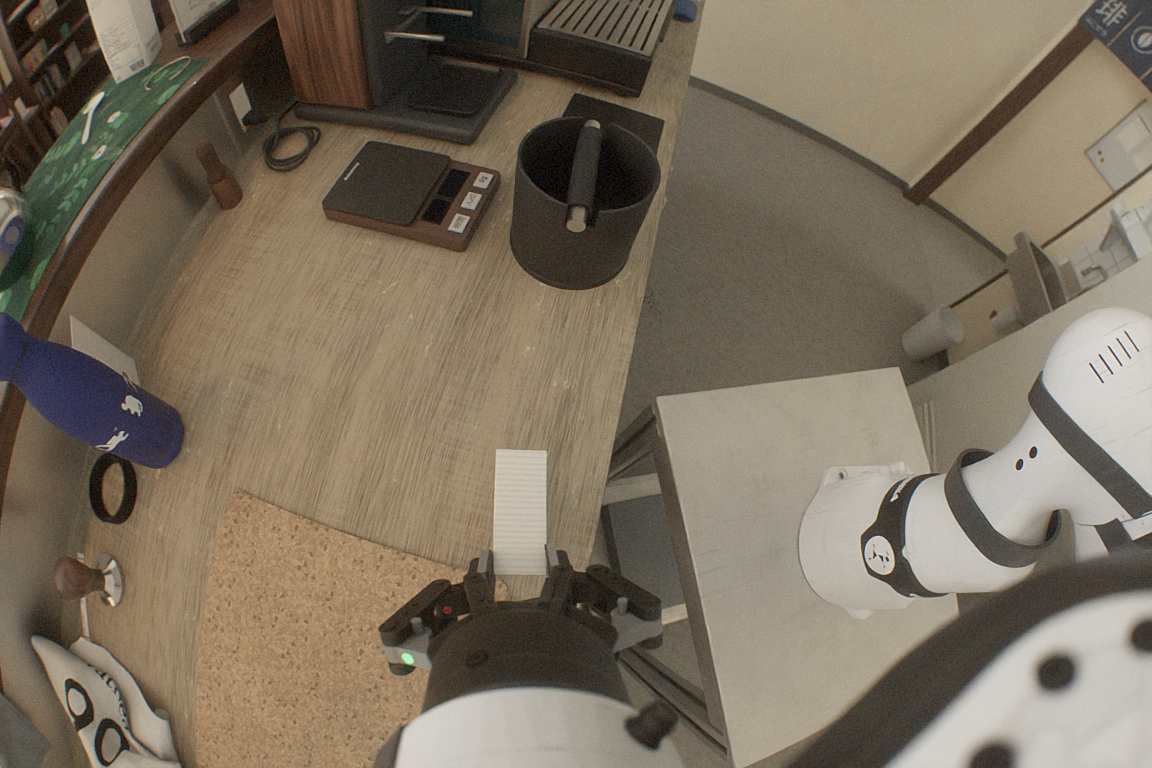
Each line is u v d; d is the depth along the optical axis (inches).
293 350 14.85
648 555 40.39
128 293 11.68
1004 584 9.68
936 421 50.67
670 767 3.30
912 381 71.39
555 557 9.95
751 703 14.93
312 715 10.65
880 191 90.45
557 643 5.09
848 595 16.04
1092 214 41.61
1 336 3.07
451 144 20.06
